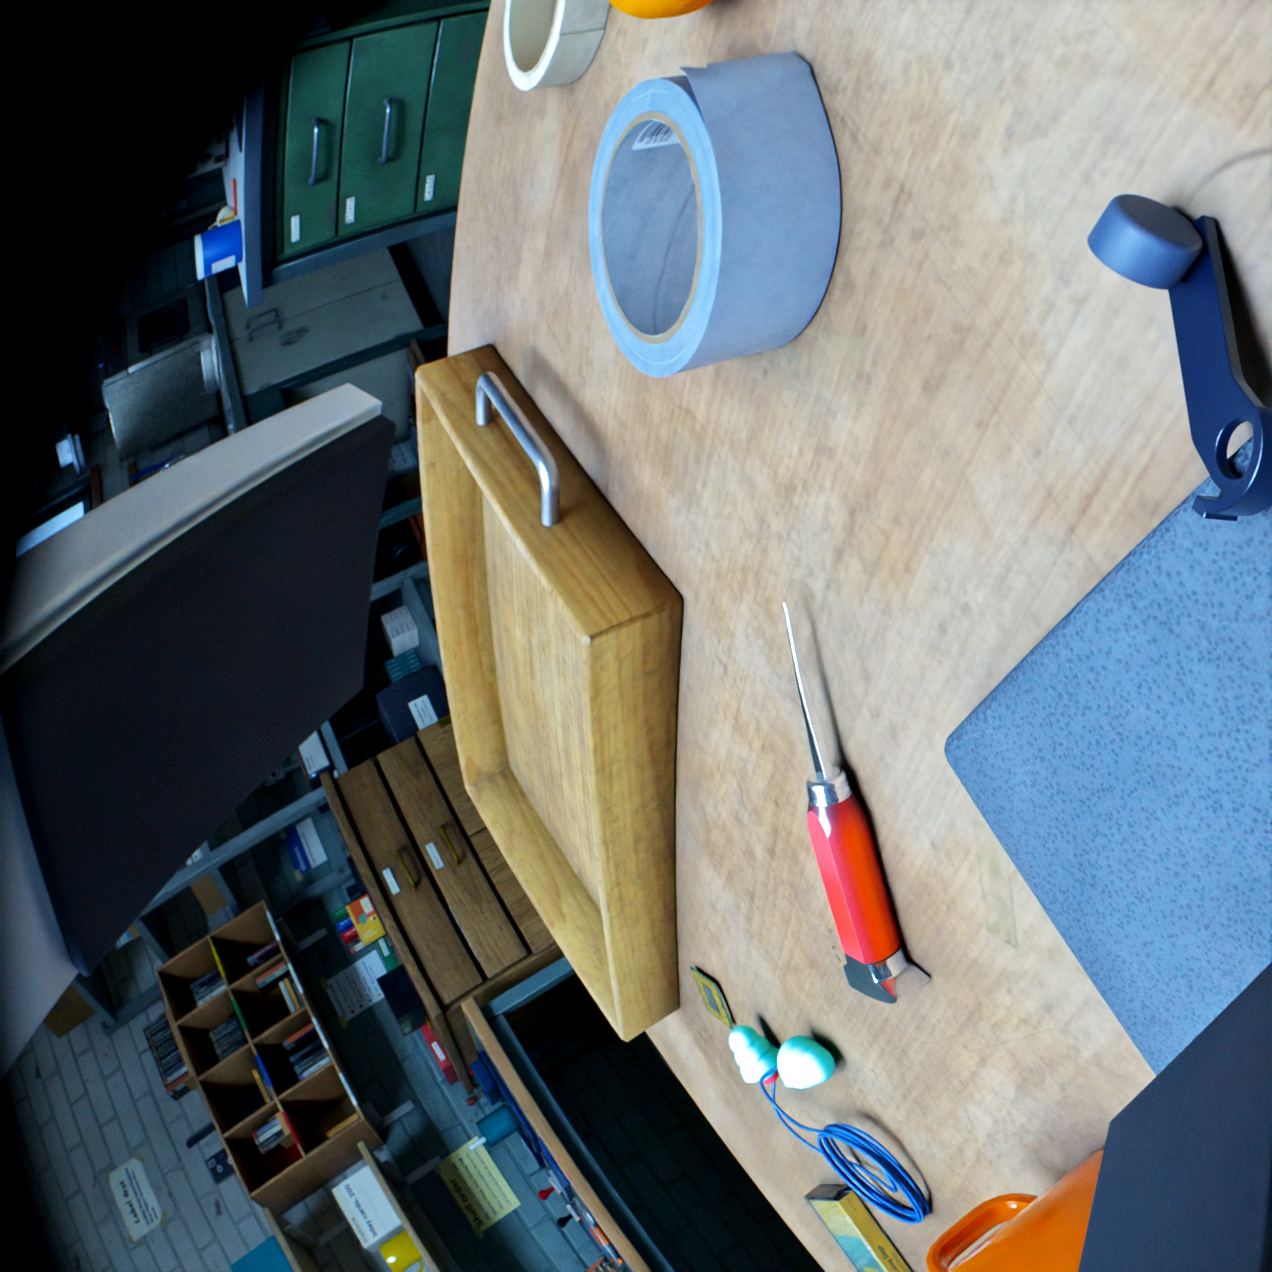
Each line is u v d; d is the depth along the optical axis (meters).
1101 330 0.257
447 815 2.079
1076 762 0.308
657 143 0.287
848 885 0.437
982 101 0.240
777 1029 0.637
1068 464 0.285
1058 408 0.278
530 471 0.472
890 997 0.457
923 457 0.320
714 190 0.255
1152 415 0.261
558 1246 2.254
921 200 0.270
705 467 0.406
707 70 0.243
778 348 0.341
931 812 0.407
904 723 0.391
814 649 0.410
